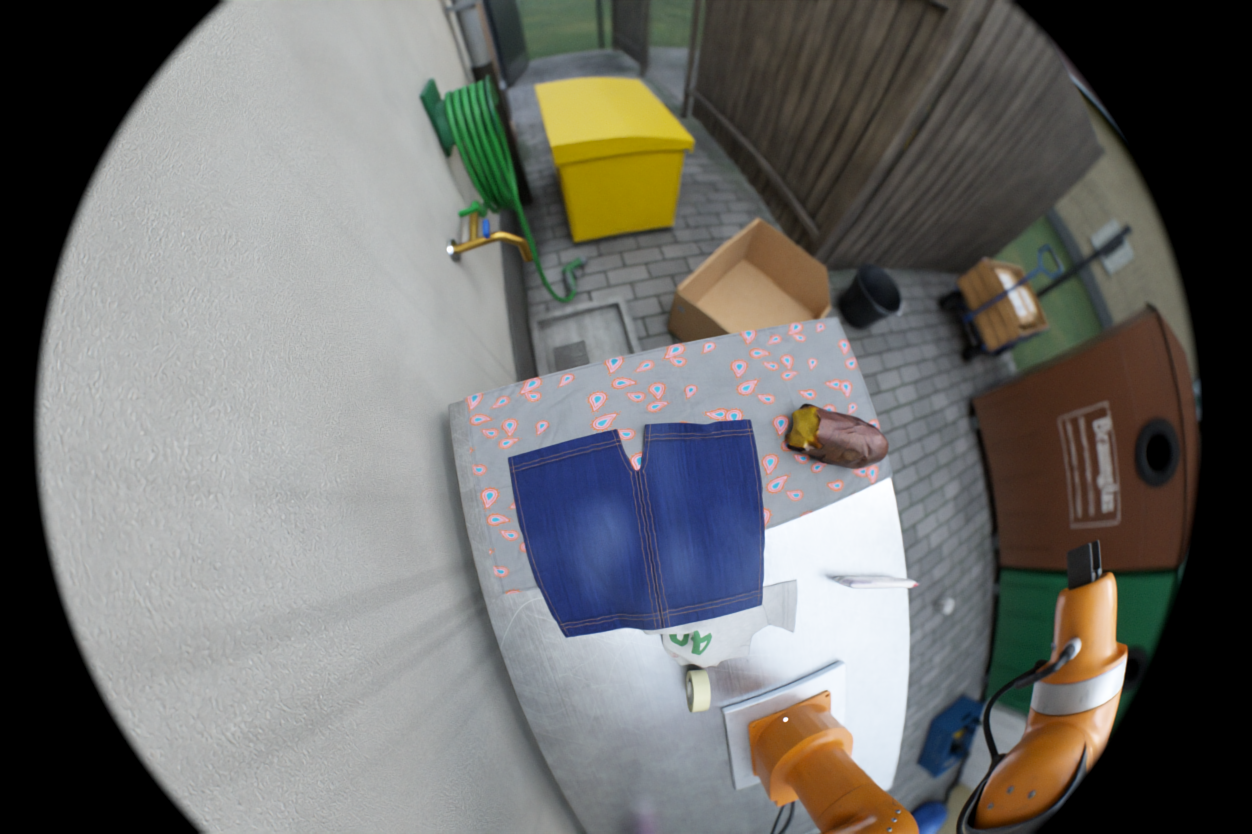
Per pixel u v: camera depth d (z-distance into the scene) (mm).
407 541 296
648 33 1526
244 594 93
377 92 243
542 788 295
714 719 321
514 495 388
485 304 798
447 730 214
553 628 357
